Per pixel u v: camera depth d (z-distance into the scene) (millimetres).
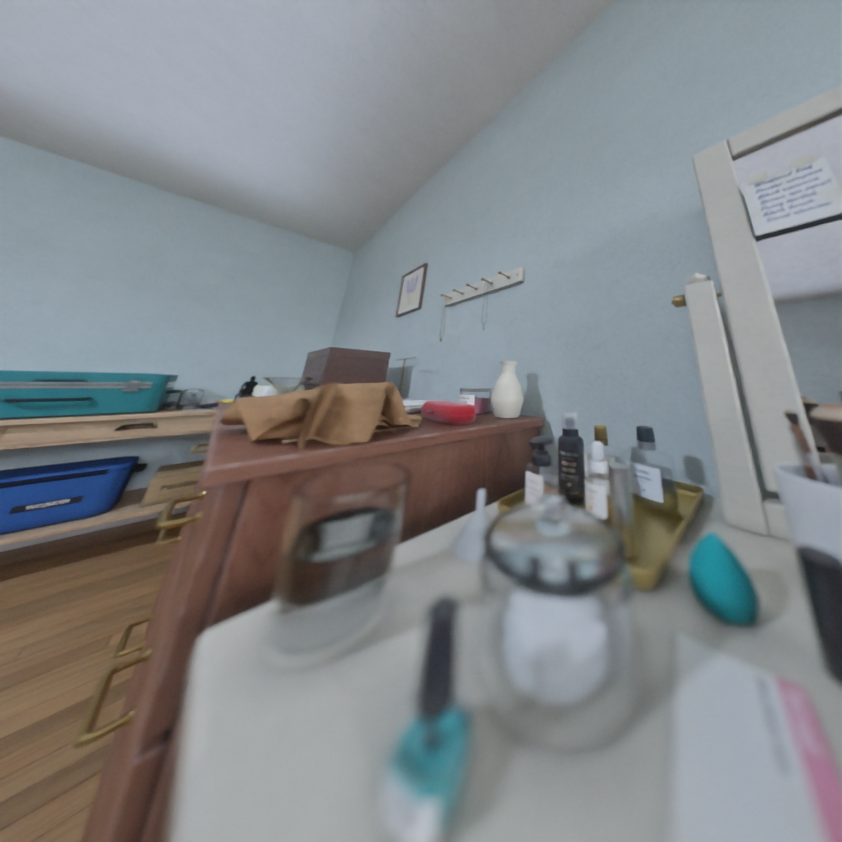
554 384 585
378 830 88
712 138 485
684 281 457
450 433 390
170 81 993
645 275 506
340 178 1459
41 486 974
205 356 1572
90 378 1046
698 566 181
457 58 909
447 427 425
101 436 1044
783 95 426
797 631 161
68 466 1088
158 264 1504
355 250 2269
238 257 1756
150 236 1501
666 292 473
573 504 319
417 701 99
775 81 438
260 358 1747
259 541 241
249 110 1096
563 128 783
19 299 1195
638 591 190
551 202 739
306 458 265
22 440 932
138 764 189
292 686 128
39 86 1017
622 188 590
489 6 782
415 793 86
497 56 902
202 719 116
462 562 218
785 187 321
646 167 562
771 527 263
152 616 595
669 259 483
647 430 341
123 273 1412
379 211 1740
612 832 88
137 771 188
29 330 1199
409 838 83
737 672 137
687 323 438
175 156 1330
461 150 1260
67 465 1100
